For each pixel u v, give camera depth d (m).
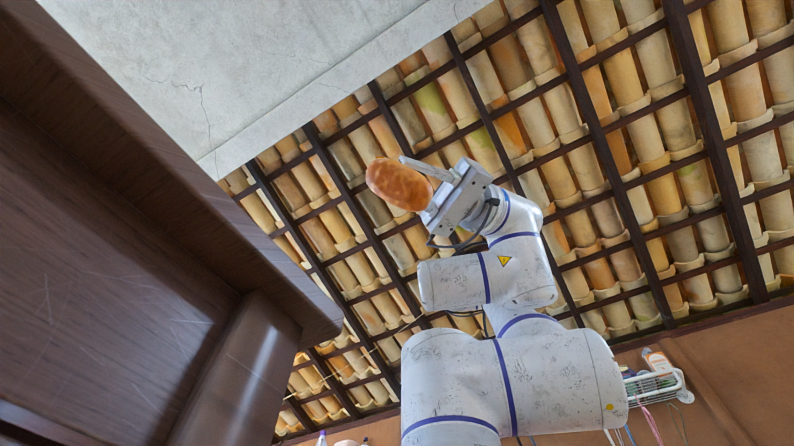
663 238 2.290
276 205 2.502
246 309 0.232
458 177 0.568
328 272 2.809
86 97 0.172
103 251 0.182
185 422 0.174
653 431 1.783
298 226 2.696
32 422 0.140
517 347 0.576
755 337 2.001
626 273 2.352
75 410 0.146
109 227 0.190
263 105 2.092
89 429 0.148
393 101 2.194
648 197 2.226
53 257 0.162
